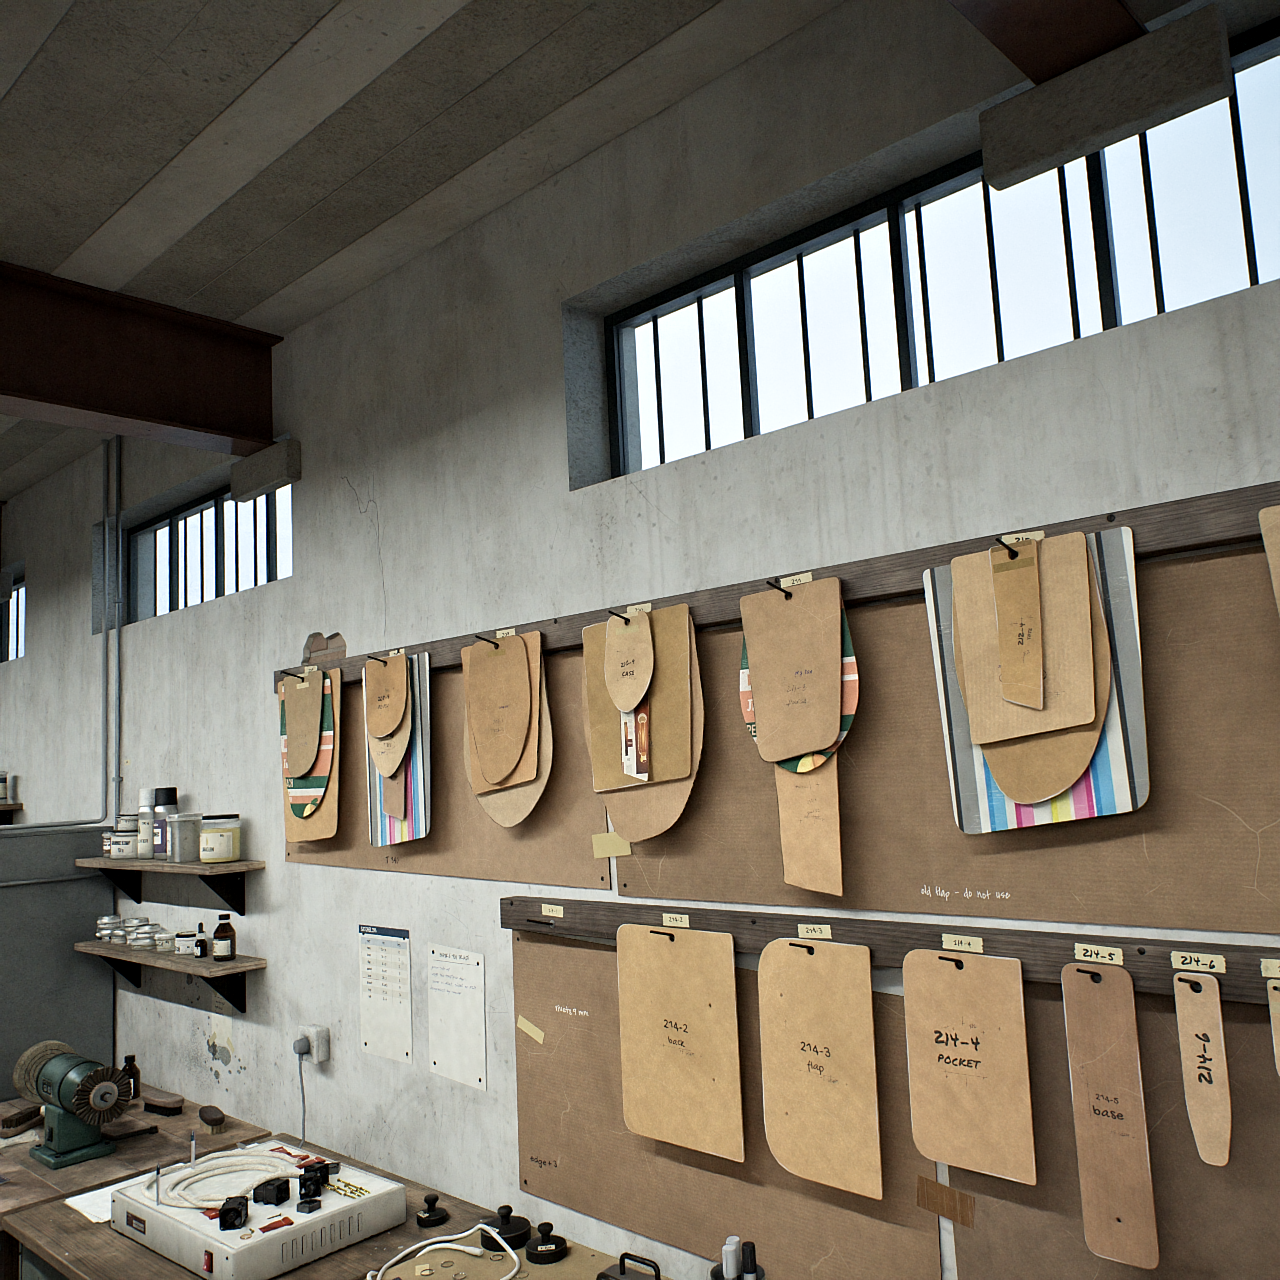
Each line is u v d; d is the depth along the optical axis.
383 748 2.505
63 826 3.889
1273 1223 1.309
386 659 2.510
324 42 1.856
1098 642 1.424
